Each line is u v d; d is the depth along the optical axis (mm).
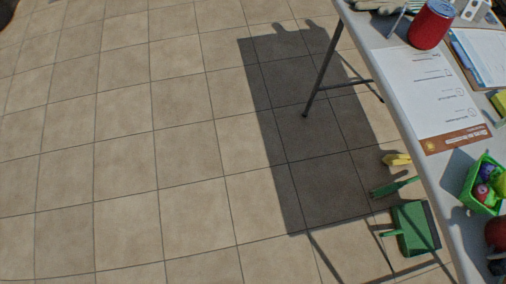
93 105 1413
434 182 486
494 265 395
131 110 1399
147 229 1147
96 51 1579
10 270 1041
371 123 1375
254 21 1680
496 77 596
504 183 394
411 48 628
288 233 1146
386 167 1274
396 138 1340
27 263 1063
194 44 1595
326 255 1108
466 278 414
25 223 1139
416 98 565
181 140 1328
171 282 1059
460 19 687
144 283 1054
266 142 1326
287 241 1132
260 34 1632
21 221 1142
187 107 1408
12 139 1324
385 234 1085
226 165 1274
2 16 1632
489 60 619
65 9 1765
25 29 1695
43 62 1552
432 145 517
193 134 1342
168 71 1508
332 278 1069
